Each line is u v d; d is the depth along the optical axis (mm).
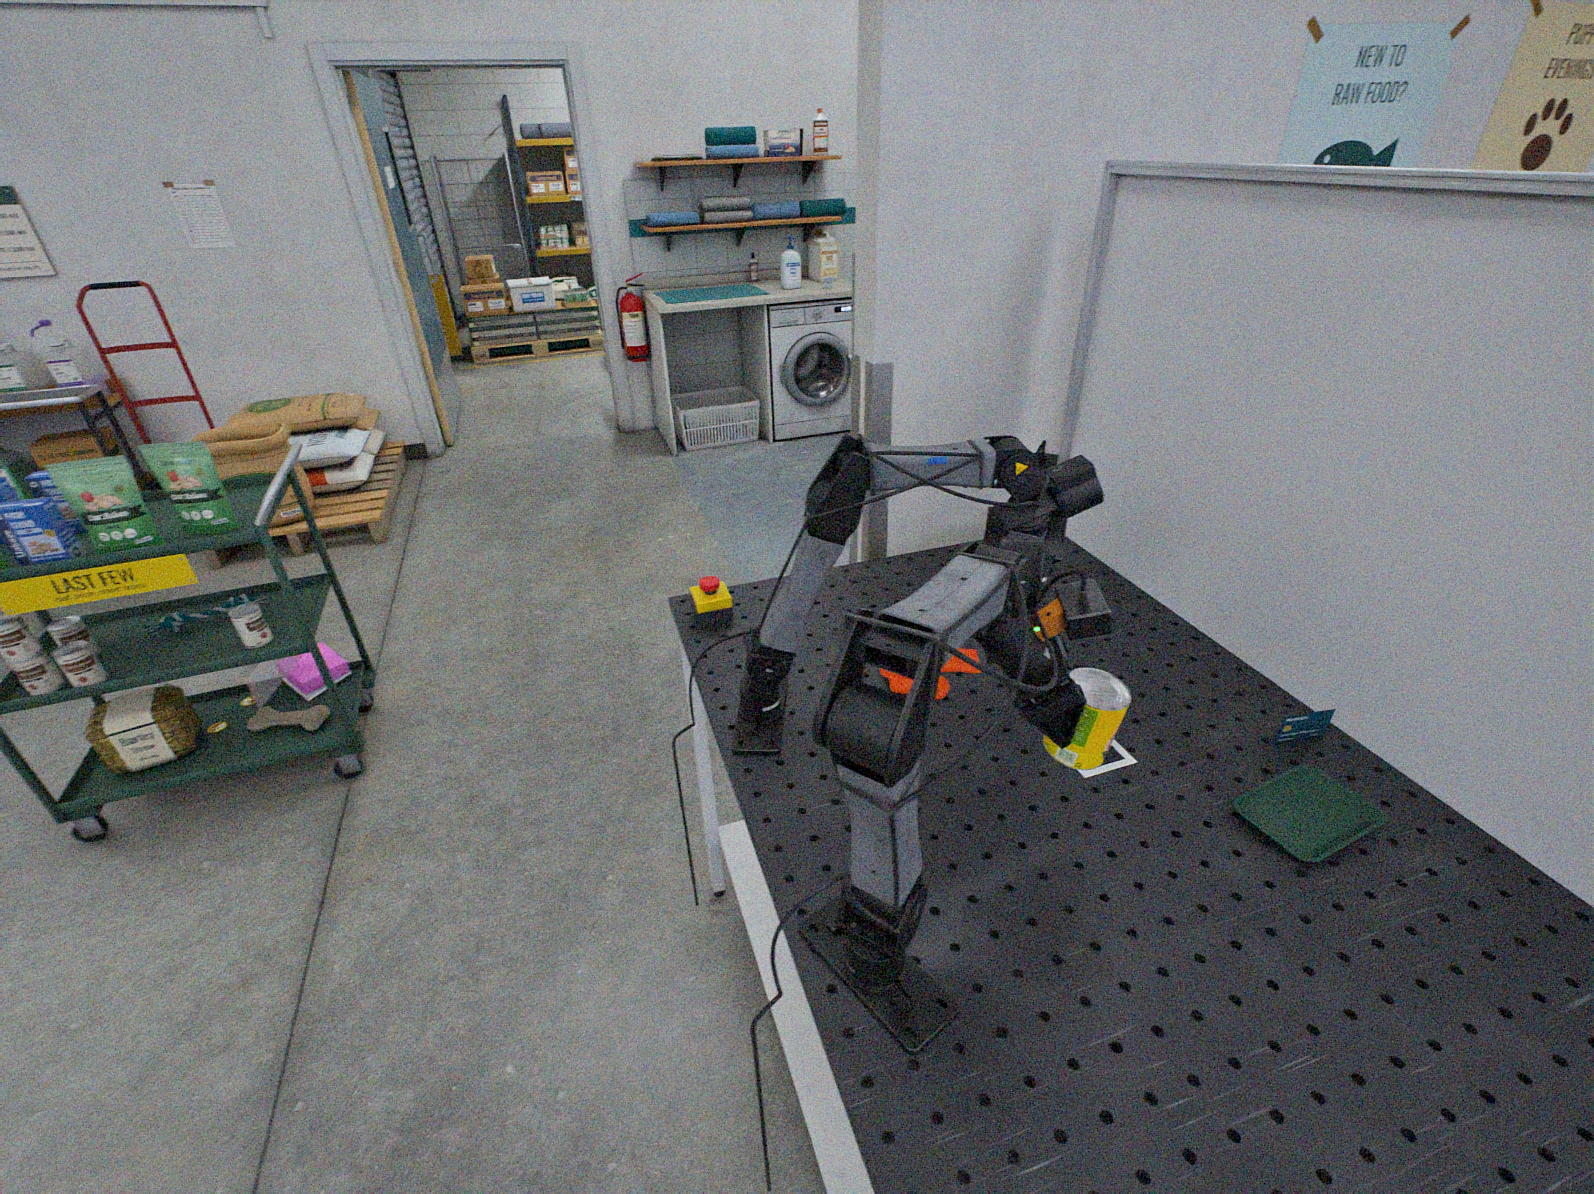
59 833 2246
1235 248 1183
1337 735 1153
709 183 4609
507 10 3926
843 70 4552
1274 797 1044
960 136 1399
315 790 2369
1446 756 1021
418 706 2712
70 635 2084
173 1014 1764
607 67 4178
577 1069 1637
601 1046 1677
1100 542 1625
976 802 1057
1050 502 1054
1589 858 887
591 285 8800
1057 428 1796
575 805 2288
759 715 1189
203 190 3888
